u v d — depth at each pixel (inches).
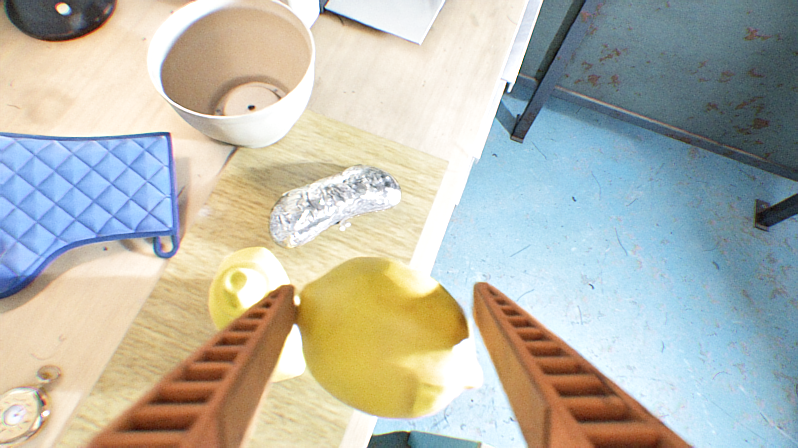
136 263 19.52
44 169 18.56
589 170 57.79
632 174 58.06
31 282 18.40
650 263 53.65
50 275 19.06
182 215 20.48
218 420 3.77
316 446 17.40
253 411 4.63
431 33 25.57
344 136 22.58
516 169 57.02
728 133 47.25
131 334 18.38
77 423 17.07
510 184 56.16
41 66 22.81
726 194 58.03
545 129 59.62
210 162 21.56
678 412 47.59
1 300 18.54
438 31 25.66
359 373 5.94
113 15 24.33
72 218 18.55
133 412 3.71
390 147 22.55
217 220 20.45
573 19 42.38
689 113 46.82
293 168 21.71
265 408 17.75
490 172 56.57
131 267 19.44
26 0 22.96
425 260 20.57
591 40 43.59
